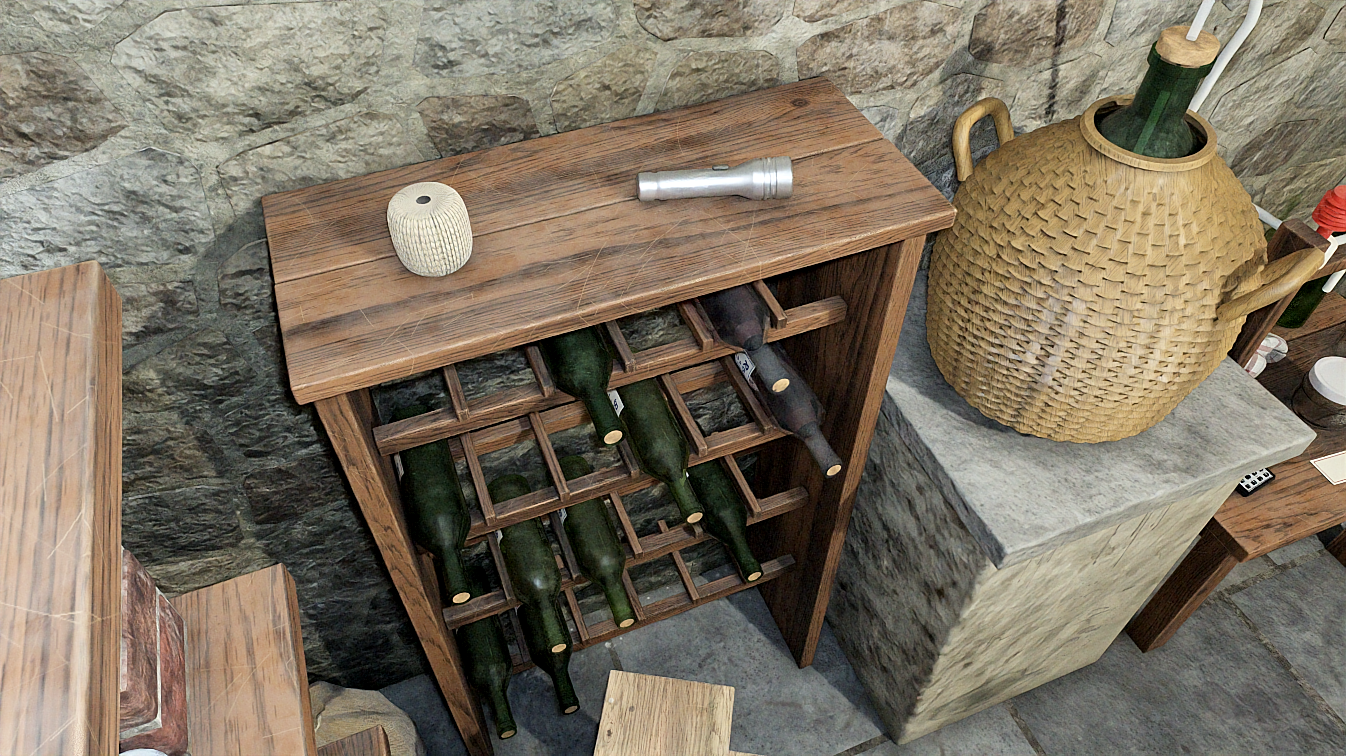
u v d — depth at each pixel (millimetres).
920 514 1394
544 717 1797
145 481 1217
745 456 1742
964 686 1632
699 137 1067
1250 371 1744
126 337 1054
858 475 1377
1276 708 1821
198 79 888
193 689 709
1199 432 1291
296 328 853
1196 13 1358
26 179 898
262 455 1263
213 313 1081
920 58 1212
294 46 899
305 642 1615
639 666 1867
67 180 911
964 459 1257
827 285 1246
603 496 1540
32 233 934
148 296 1029
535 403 1102
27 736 348
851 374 1253
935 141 1332
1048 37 1276
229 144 947
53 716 353
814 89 1138
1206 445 1276
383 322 859
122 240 973
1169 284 1038
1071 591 1476
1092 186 1055
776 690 1835
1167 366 1097
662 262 918
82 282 517
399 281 897
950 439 1280
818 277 1266
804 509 1575
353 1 892
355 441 920
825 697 1826
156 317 1052
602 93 1068
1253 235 1079
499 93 1021
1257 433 1291
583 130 1075
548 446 1291
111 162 915
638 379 1145
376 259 922
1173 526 1437
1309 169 1782
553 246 934
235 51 882
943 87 1264
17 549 401
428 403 1313
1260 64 1497
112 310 530
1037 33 1262
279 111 939
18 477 427
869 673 1780
